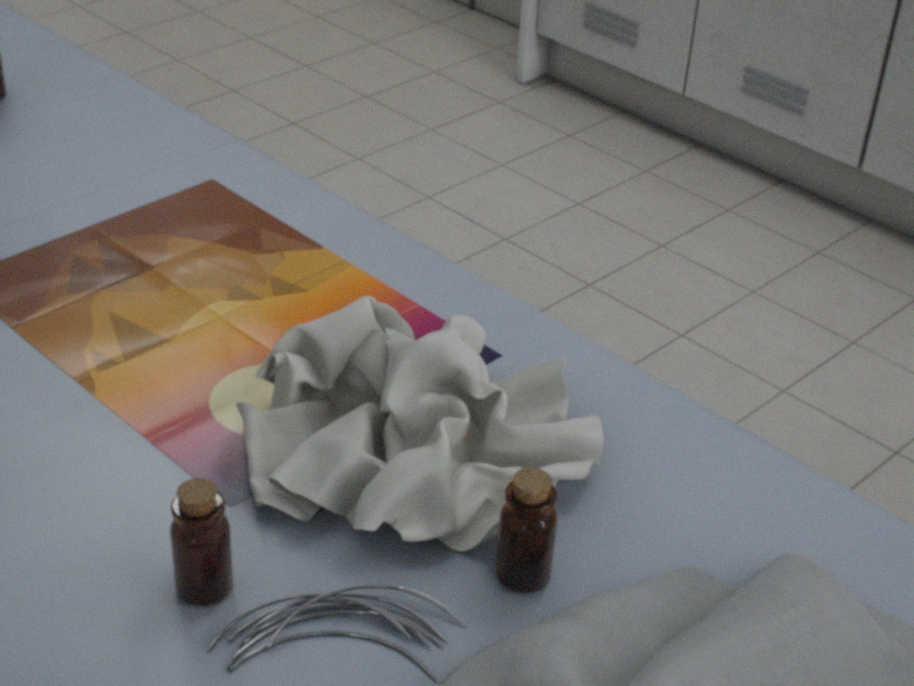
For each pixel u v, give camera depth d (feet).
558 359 2.125
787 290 7.944
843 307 7.824
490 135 9.368
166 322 2.316
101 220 2.577
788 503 2.013
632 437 2.121
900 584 1.887
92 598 1.805
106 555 1.870
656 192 8.819
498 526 1.893
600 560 1.901
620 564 1.896
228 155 2.803
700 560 1.909
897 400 7.135
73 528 1.909
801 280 8.038
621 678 1.700
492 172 8.945
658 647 1.749
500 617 1.808
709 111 9.235
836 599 1.788
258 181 2.721
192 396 2.157
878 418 7.005
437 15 11.025
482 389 2.017
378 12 11.025
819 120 8.449
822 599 1.780
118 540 1.894
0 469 2.002
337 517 1.949
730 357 7.383
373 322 2.056
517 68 10.010
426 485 1.861
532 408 2.117
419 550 1.902
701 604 1.820
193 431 2.088
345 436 1.943
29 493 1.963
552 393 2.098
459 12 11.094
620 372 2.257
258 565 1.866
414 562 1.883
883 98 8.077
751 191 8.882
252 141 9.155
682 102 9.371
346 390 2.143
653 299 7.810
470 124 9.489
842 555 1.929
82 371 2.197
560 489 2.017
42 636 1.749
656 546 1.928
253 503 1.966
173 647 1.743
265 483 1.949
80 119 2.905
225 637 1.760
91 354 2.235
